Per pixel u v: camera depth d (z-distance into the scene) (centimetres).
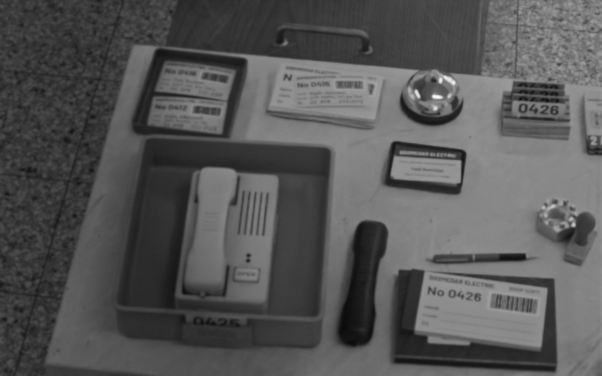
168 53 216.4
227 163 202.0
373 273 190.1
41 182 317.3
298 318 180.2
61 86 337.8
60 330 182.1
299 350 184.1
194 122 208.3
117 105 209.9
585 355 187.9
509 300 189.7
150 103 210.4
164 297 187.2
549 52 361.6
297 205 200.1
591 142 211.5
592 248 200.4
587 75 357.3
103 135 328.7
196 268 184.1
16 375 282.4
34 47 345.6
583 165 210.8
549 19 369.8
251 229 192.2
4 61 341.4
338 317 188.3
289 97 211.9
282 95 212.0
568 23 369.5
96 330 182.8
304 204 200.4
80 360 179.4
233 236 190.8
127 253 186.7
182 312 179.0
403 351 183.7
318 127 210.9
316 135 209.8
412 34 229.0
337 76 215.4
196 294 183.9
